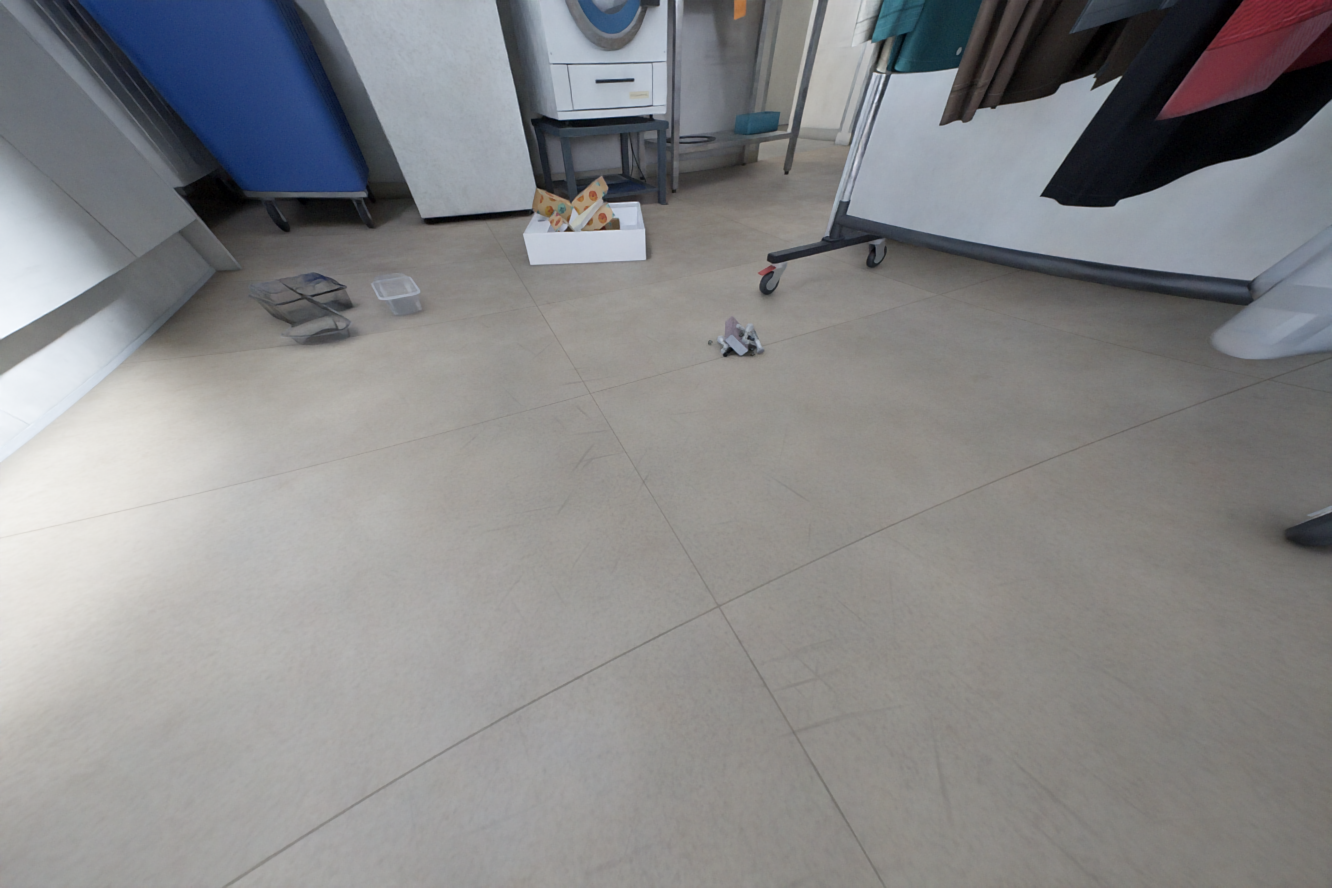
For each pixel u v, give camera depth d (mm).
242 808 443
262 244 1827
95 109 1322
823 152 3494
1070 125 1120
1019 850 405
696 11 2686
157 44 1613
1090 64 910
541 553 631
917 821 412
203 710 506
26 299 903
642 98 2107
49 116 1171
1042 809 424
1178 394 881
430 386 1002
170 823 443
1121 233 1090
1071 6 811
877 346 1085
